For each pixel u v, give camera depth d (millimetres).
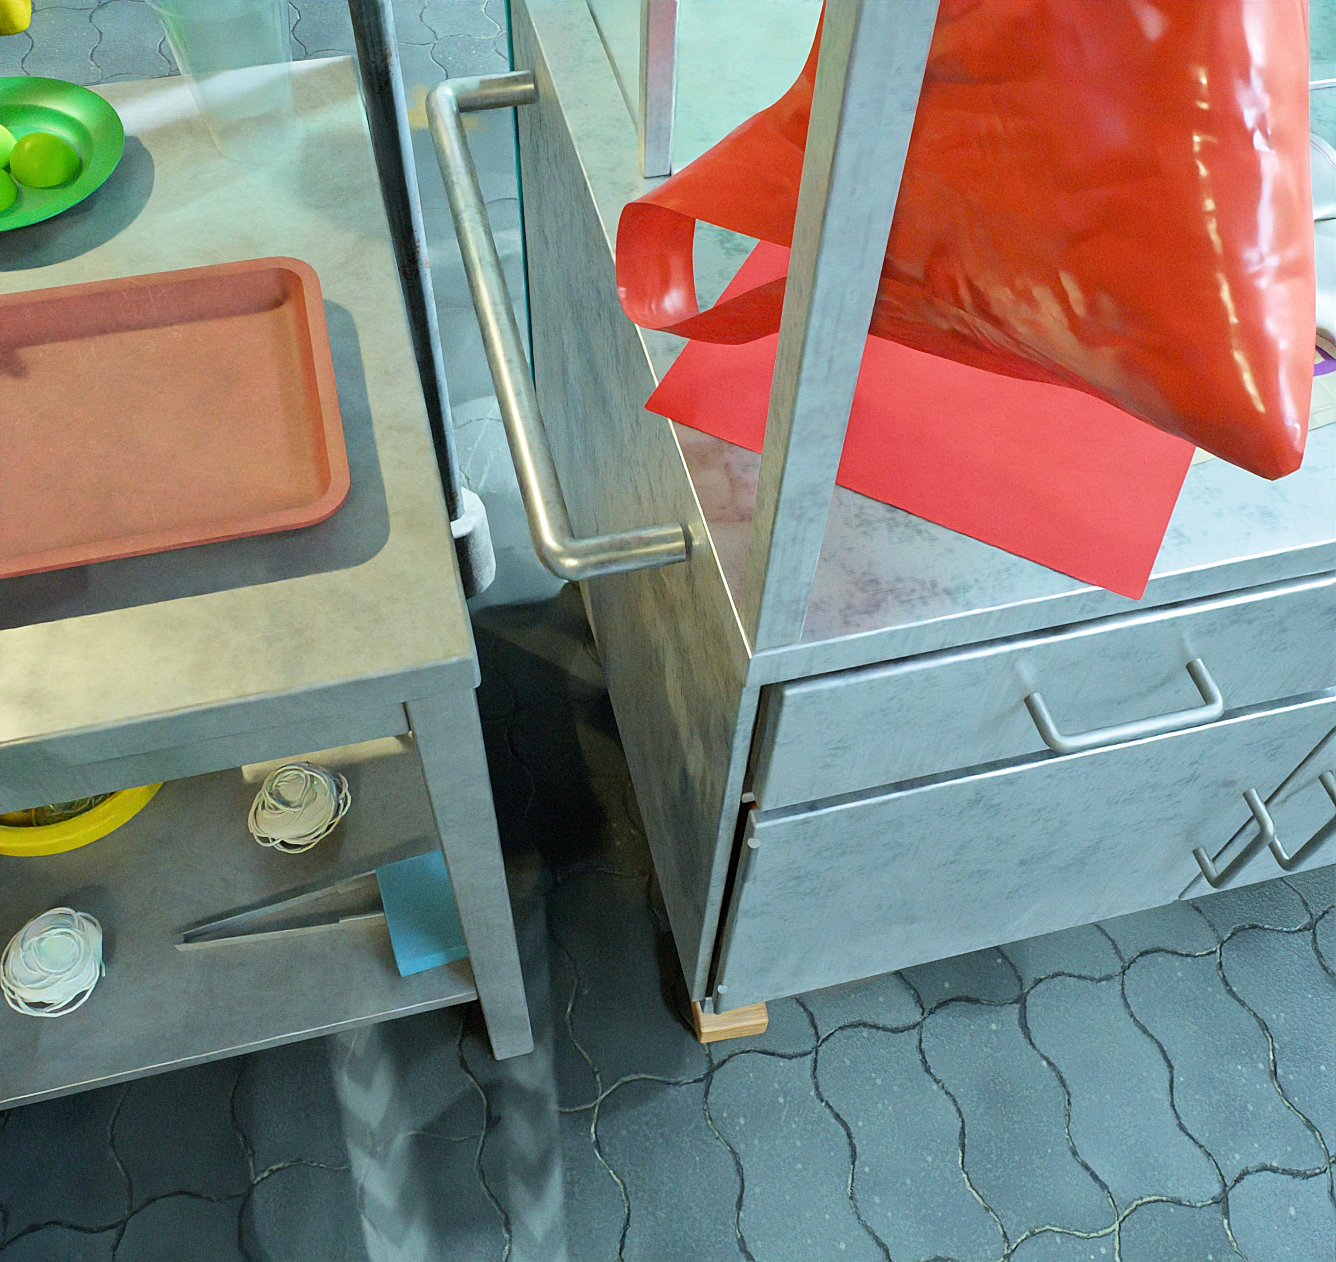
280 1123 1270
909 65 382
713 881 884
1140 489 698
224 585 722
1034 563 670
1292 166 416
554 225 1027
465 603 722
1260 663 774
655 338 754
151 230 883
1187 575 674
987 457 709
